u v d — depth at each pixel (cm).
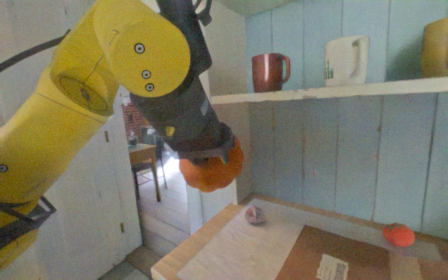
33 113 17.9
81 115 18.7
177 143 31.0
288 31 61.1
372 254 44.8
